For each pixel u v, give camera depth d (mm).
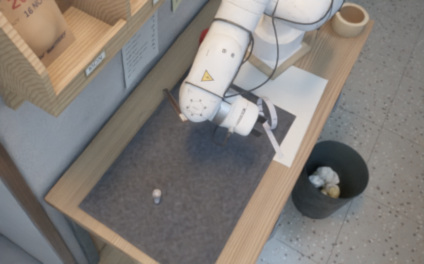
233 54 774
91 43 690
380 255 1834
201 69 784
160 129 1082
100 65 669
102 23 715
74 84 627
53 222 1117
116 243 927
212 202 983
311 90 1174
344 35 1284
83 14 725
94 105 1009
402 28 2580
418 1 2716
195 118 817
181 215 964
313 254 1824
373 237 1875
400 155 2104
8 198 926
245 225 961
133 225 947
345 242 1858
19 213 1008
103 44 651
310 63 1226
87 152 1043
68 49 682
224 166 1034
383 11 2653
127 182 1001
